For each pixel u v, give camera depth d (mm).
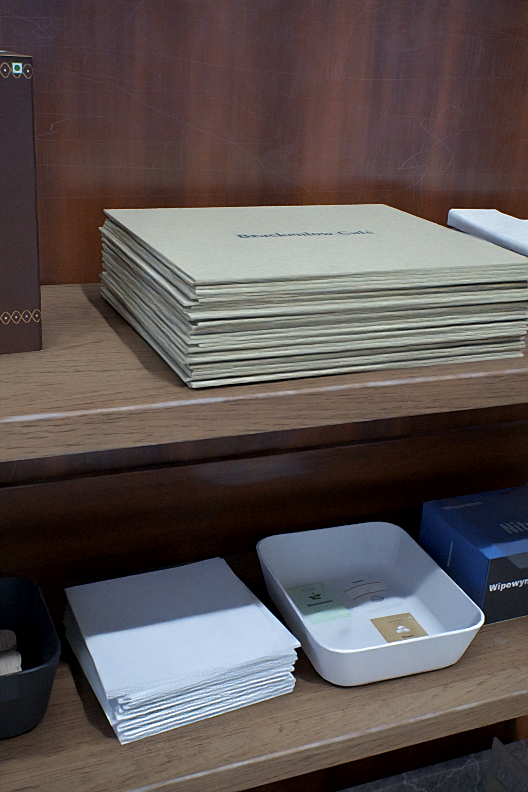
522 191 959
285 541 919
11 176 586
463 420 1042
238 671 740
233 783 703
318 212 789
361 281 609
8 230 597
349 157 871
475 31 873
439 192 922
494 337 670
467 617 831
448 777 1203
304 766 726
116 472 890
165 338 613
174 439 575
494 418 1059
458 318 653
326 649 756
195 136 807
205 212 759
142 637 763
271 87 817
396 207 909
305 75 825
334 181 874
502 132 924
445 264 637
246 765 701
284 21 800
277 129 834
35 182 594
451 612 852
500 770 1240
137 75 770
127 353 643
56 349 642
